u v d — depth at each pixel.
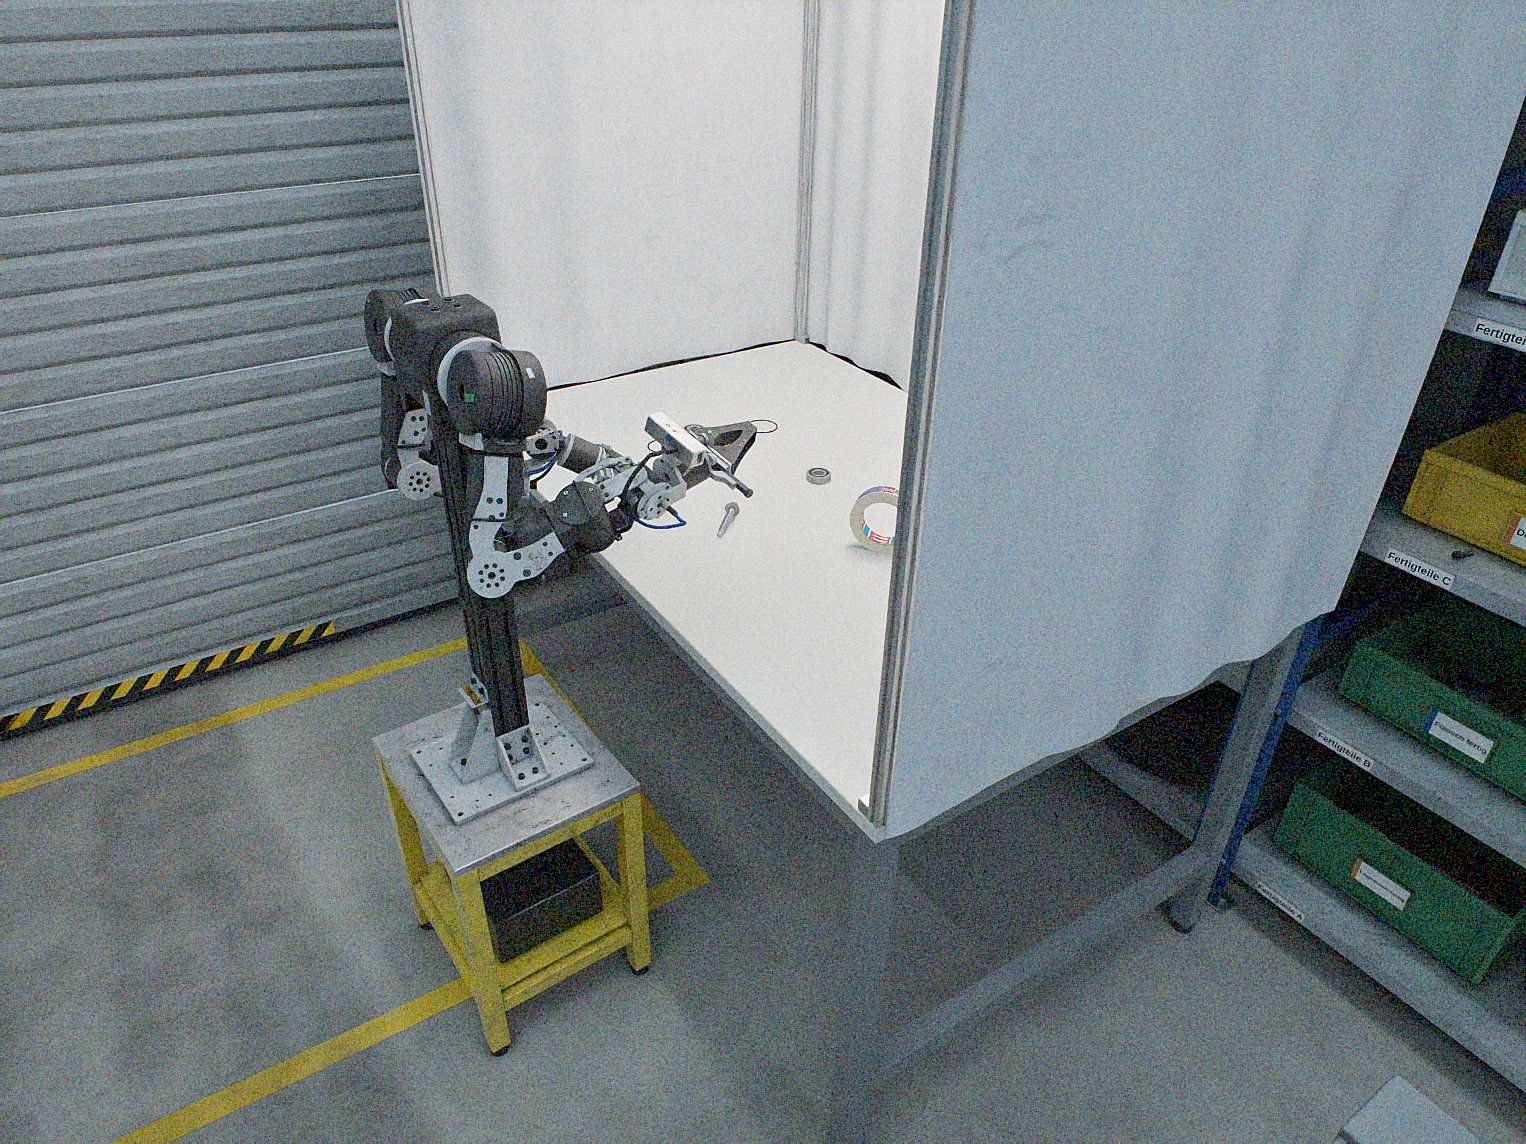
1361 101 1.043
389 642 2.792
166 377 2.296
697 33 2.137
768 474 1.967
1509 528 1.501
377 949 1.950
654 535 1.761
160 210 2.147
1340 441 1.358
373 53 2.244
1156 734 2.146
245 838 2.181
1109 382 1.017
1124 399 1.035
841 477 1.961
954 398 0.902
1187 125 0.898
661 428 1.306
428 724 1.789
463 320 1.294
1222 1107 1.710
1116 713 1.337
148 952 1.931
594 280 2.251
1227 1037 1.821
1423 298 1.302
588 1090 1.719
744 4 2.160
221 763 2.375
